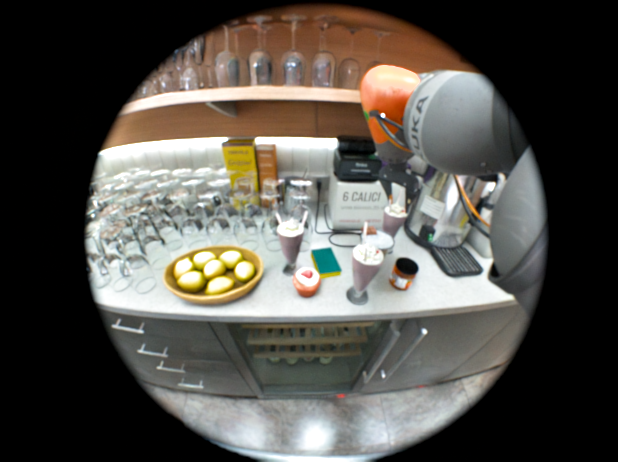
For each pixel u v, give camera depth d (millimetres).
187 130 756
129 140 746
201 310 494
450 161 226
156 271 586
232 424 970
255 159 799
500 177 474
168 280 517
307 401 1107
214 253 629
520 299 121
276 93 489
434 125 219
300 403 1097
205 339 606
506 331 746
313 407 1082
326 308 520
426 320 594
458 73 201
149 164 832
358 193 721
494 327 693
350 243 742
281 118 758
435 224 670
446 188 600
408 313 522
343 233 782
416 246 743
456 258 678
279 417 1028
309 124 777
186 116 724
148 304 491
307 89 488
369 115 377
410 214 777
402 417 1030
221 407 1038
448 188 596
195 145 803
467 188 567
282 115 752
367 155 715
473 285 593
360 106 744
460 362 908
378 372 861
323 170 904
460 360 886
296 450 892
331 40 608
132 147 775
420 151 266
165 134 755
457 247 701
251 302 524
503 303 545
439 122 212
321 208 946
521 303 123
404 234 803
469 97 179
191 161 846
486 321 648
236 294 503
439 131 216
